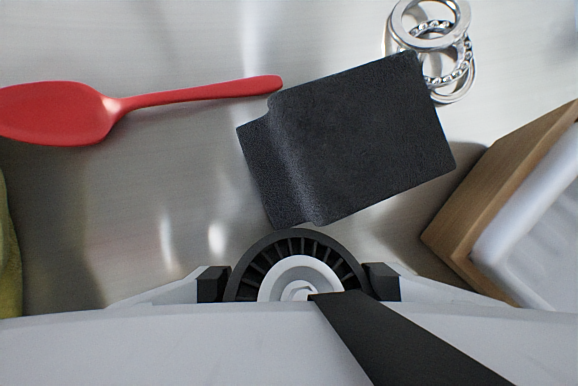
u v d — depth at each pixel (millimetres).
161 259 117
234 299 69
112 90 117
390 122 77
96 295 111
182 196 120
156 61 121
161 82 121
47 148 111
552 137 117
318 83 73
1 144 108
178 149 121
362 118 75
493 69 160
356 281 80
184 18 124
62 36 114
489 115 158
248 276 80
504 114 160
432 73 152
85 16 116
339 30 141
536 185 106
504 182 113
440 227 129
